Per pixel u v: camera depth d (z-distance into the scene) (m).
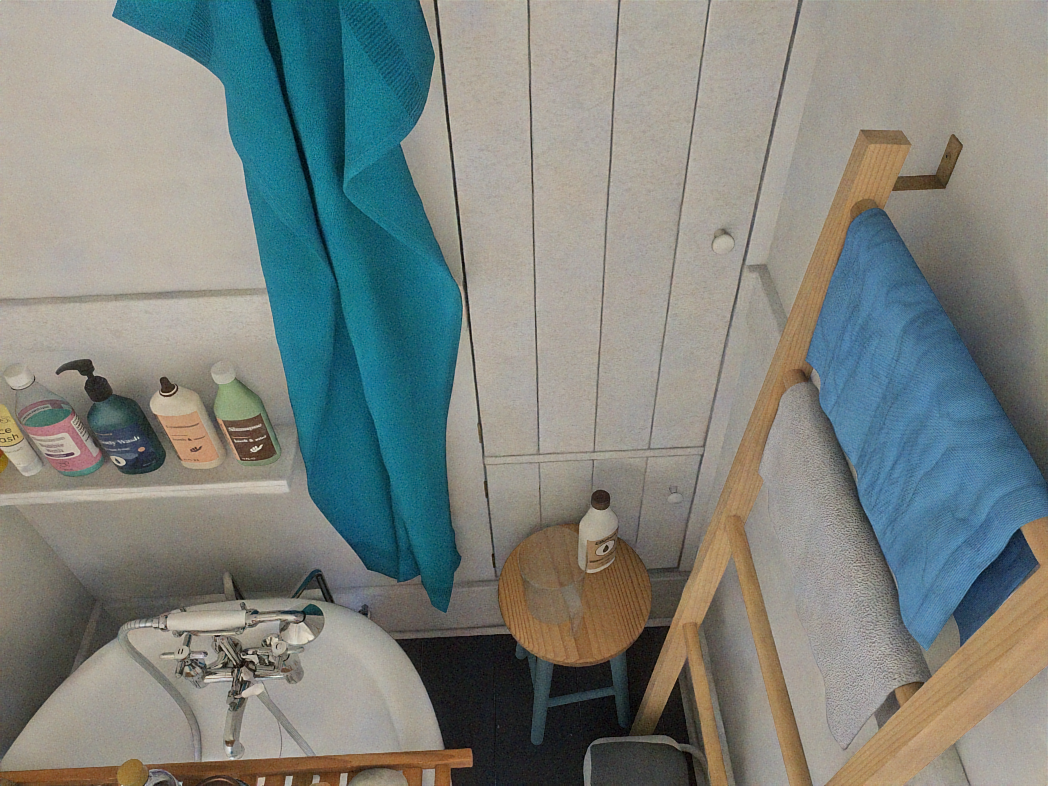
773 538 1.163
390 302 1.076
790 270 1.038
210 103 0.930
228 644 1.259
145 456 1.259
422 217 0.984
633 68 0.920
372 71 0.787
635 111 0.959
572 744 1.690
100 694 1.307
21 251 1.071
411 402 1.201
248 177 0.920
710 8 0.875
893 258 0.605
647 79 0.931
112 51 0.882
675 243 1.105
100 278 1.109
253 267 1.105
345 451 1.366
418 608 1.789
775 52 0.913
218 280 1.120
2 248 1.067
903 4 0.713
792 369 0.806
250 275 1.115
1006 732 0.609
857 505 0.683
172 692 1.381
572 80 0.928
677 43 0.901
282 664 1.304
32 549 1.529
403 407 1.183
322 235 1.038
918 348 0.556
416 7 0.808
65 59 0.887
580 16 0.875
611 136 0.990
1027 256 0.558
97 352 1.211
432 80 0.921
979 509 0.489
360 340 1.064
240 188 1.014
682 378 1.304
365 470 1.369
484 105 0.946
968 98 0.620
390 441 1.212
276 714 1.448
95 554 1.614
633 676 1.787
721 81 0.936
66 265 1.091
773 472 0.841
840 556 0.668
